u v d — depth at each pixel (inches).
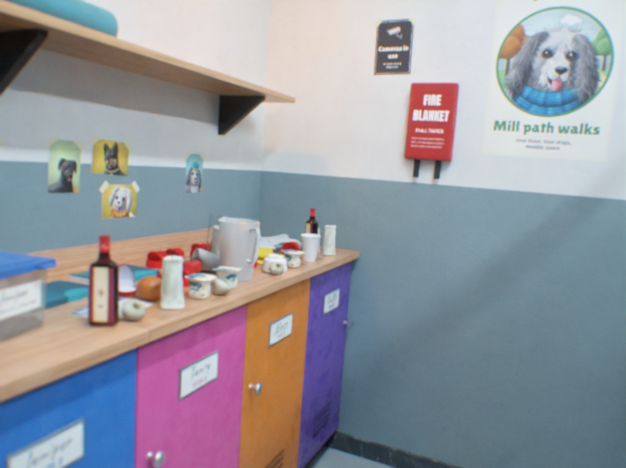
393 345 82.94
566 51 68.72
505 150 73.15
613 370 69.87
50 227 52.57
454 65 75.05
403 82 78.41
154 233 67.13
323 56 83.45
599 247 69.28
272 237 84.07
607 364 70.12
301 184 87.21
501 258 74.78
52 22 40.01
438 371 80.22
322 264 69.95
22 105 48.10
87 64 54.29
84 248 56.04
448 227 77.58
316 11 83.24
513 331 74.98
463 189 76.15
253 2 81.72
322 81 83.92
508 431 76.53
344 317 83.91
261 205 90.85
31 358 31.92
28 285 35.54
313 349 73.22
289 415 68.22
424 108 75.91
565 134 69.73
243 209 86.52
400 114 79.06
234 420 54.94
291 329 65.27
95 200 57.54
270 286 56.35
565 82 69.13
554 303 72.30
